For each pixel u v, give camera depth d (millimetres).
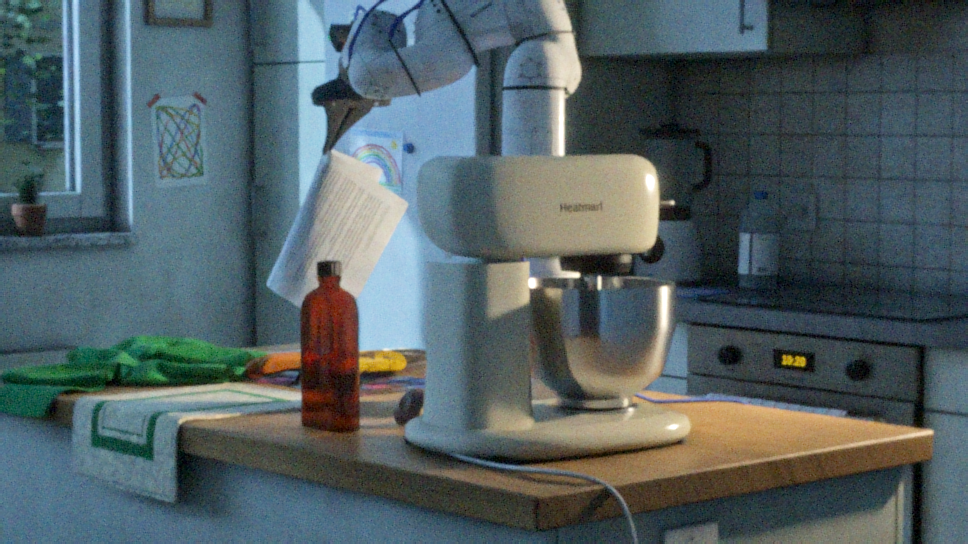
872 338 3954
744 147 4988
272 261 5537
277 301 5529
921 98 4582
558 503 2135
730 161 5025
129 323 5386
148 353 3157
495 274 2338
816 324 4058
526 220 2348
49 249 5217
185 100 5458
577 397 2454
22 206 5149
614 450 2368
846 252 4766
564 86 2610
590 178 2398
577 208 2388
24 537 3025
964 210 4510
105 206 5405
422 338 4948
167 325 5464
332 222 2955
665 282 2528
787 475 2376
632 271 5088
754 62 4950
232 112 5561
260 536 2556
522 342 2366
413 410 2584
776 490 2395
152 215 5413
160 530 2735
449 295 2353
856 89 4719
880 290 4569
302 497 2483
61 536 2940
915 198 4609
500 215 2328
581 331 2397
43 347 5222
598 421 2394
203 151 5505
